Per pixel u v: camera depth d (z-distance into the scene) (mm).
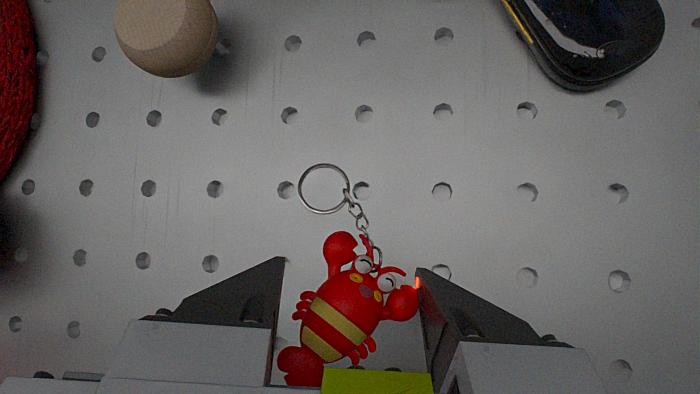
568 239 280
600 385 139
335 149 313
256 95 327
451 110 305
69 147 351
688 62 278
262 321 155
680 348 263
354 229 305
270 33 330
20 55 348
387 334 294
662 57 281
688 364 261
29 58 351
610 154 281
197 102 335
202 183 328
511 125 293
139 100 344
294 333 305
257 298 165
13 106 342
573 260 278
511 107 295
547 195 285
